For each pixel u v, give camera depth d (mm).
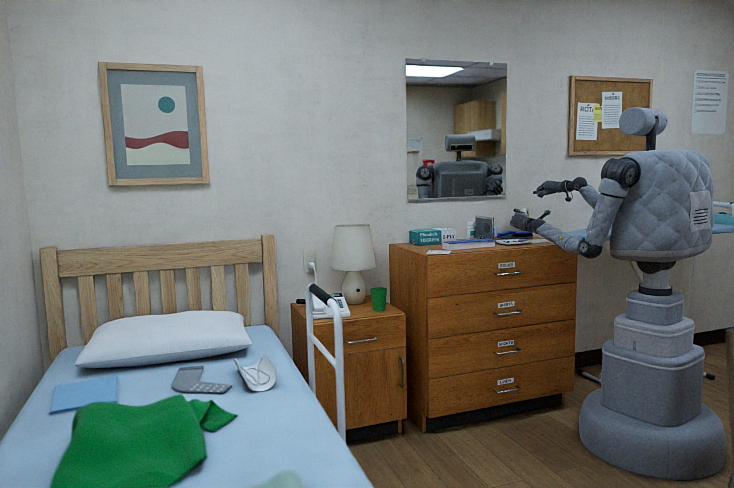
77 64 2263
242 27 2466
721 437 2192
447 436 2528
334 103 2649
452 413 2530
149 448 1365
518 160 3038
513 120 2998
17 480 1282
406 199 2836
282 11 2516
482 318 2525
